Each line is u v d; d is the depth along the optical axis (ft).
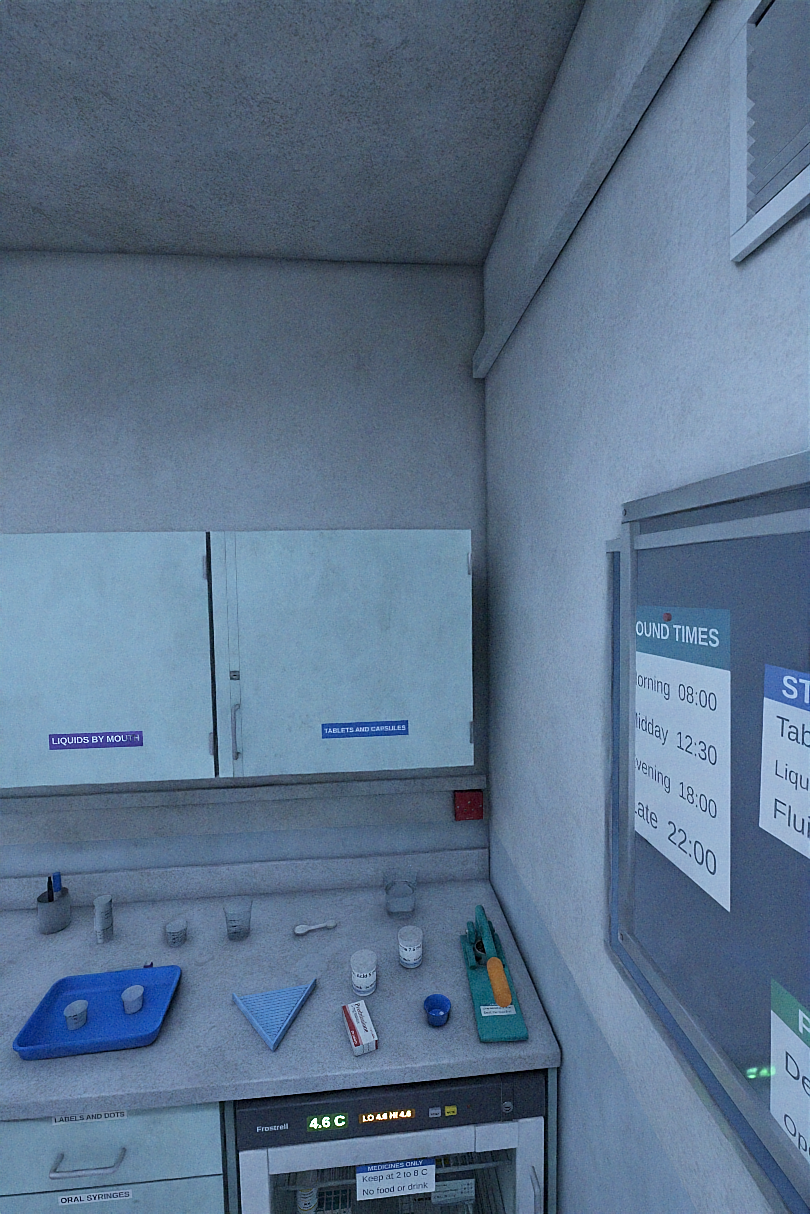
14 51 2.824
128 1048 3.313
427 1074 3.193
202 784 4.921
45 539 3.701
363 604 3.931
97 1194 3.106
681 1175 2.022
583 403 2.792
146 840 4.899
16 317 4.573
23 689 3.737
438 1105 3.209
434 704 4.019
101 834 4.858
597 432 2.636
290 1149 3.136
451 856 5.119
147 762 3.842
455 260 4.831
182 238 4.442
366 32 2.775
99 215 4.135
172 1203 3.152
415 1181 3.261
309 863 4.992
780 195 1.408
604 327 2.532
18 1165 3.055
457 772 5.143
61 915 4.478
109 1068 3.181
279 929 4.461
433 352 4.922
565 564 3.093
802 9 1.322
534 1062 3.254
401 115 3.291
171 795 4.861
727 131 1.656
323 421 4.861
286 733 3.925
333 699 3.945
